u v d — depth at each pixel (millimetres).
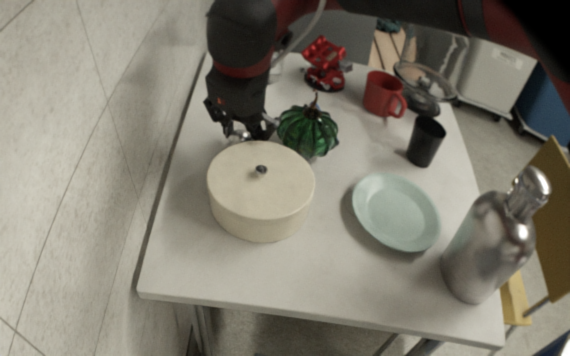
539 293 1362
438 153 709
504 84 1383
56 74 318
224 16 381
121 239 594
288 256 649
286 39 458
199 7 750
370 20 841
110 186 516
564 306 1332
